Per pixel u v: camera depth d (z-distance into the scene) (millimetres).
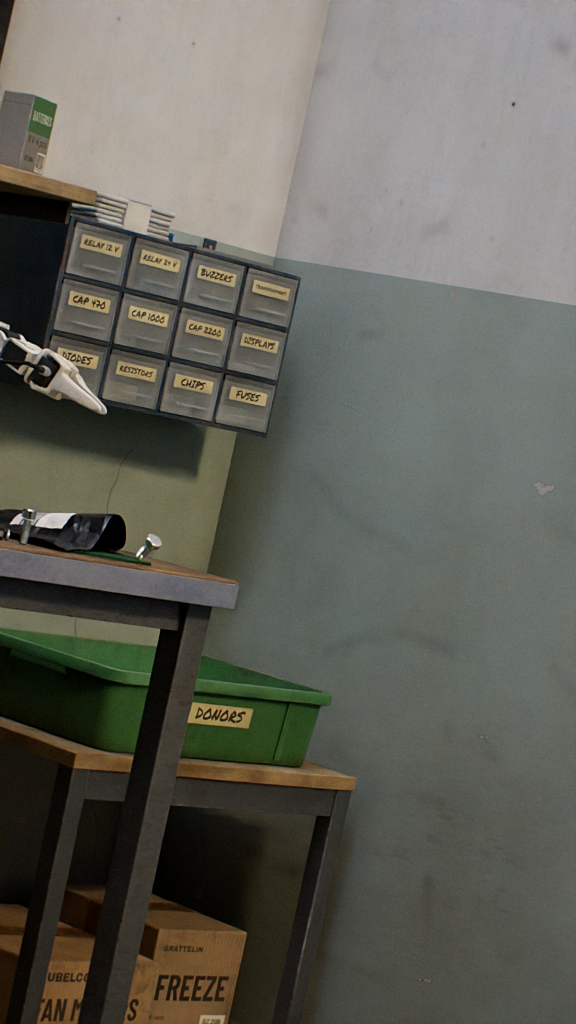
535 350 3949
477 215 4051
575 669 3834
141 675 3705
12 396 3999
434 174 4116
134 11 4031
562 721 3838
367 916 4030
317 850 4013
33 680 3798
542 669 3872
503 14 4063
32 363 3385
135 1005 3874
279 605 4221
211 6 4134
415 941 3964
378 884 4024
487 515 3971
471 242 4053
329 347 4217
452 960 3915
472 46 4096
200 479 4289
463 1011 3890
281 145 4286
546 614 3879
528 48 4023
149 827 3421
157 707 3419
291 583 4210
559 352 3919
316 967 4084
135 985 3867
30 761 4143
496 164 4038
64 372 3374
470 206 4062
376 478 4121
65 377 3371
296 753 3975
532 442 3932
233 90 4196
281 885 4150
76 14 3956
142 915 3439
